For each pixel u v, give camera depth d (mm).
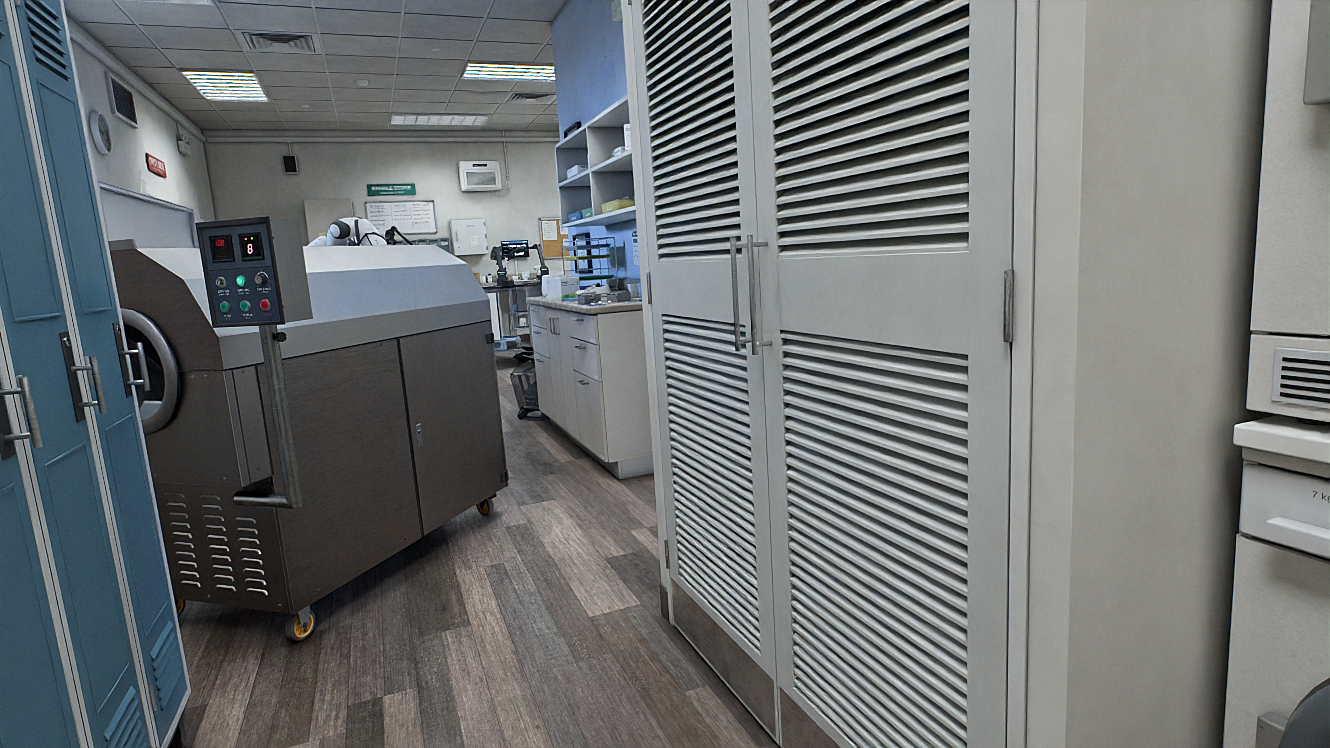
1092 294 837
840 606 1382
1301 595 904
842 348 1285
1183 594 974
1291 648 921
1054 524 895
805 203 1340
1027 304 888
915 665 1184
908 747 1223
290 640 2322
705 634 2006
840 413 1292
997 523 975
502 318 10755
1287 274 877
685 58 1699
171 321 2036
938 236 1042
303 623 2306
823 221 1272
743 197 1515
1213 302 921
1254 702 970
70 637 1227
